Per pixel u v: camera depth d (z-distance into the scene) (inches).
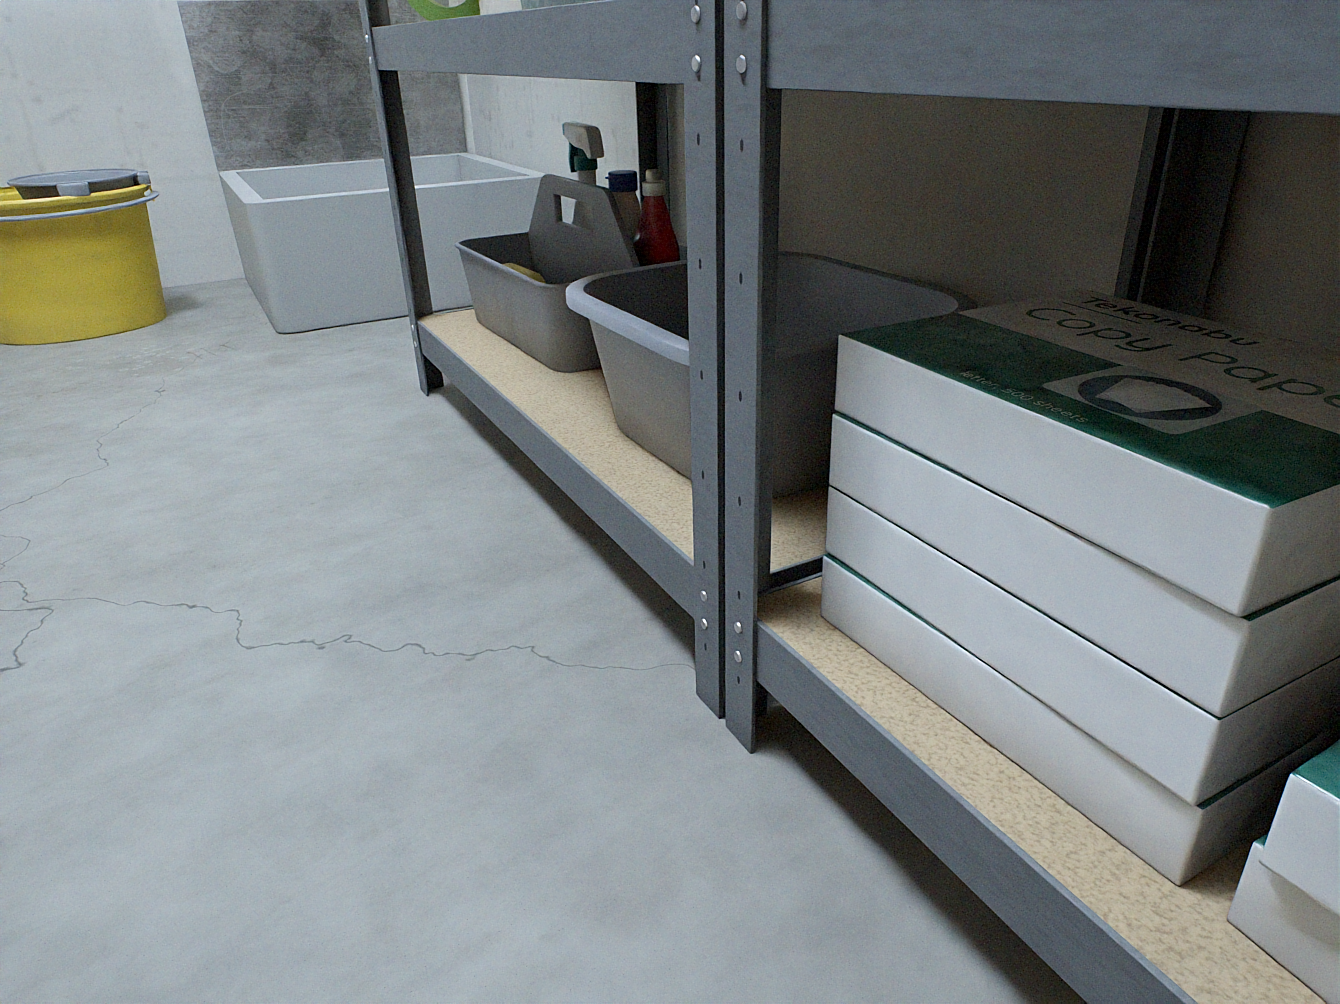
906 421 21.17
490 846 25.04
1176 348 21.03
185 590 37.44
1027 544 18.71
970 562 20.32
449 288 75.45
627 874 24.08
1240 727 16.30
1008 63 14.18
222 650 33.60
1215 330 22.20
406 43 43.27
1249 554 14.47
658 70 23.50
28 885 24.26
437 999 21.06
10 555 40.46
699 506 27.04
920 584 22.03
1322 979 15.40
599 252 48.02
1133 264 30.62
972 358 20.72
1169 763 16.91
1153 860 17.95
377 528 41.86
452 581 37.53
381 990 21.29
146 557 39.99
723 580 27.23
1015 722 20.32
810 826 25.39
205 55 80.79
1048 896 17.89
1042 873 17.95
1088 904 17.34
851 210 45.53
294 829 25.77
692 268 24.06
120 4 77.04
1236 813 17.61
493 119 88.02
